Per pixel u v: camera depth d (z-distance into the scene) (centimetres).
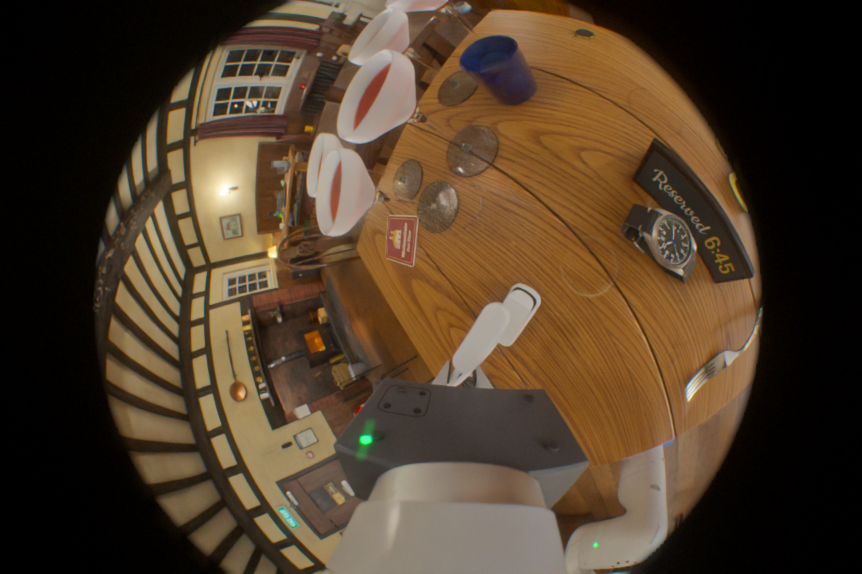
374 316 207.9
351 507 148.2
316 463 168.0
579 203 13.9
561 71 6.9
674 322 8.3
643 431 10.3
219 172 116.4
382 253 40.2
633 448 10.9
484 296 25.4
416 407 8.6
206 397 122.4
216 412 123.1
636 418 11.5
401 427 7.1
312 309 357.0
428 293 33.0
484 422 7.4
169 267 103.3
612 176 10.2
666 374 8.9
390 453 5.6
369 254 44.4
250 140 118.6
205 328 163.7
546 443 5.4
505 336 21.7
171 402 60.8
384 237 38.4
